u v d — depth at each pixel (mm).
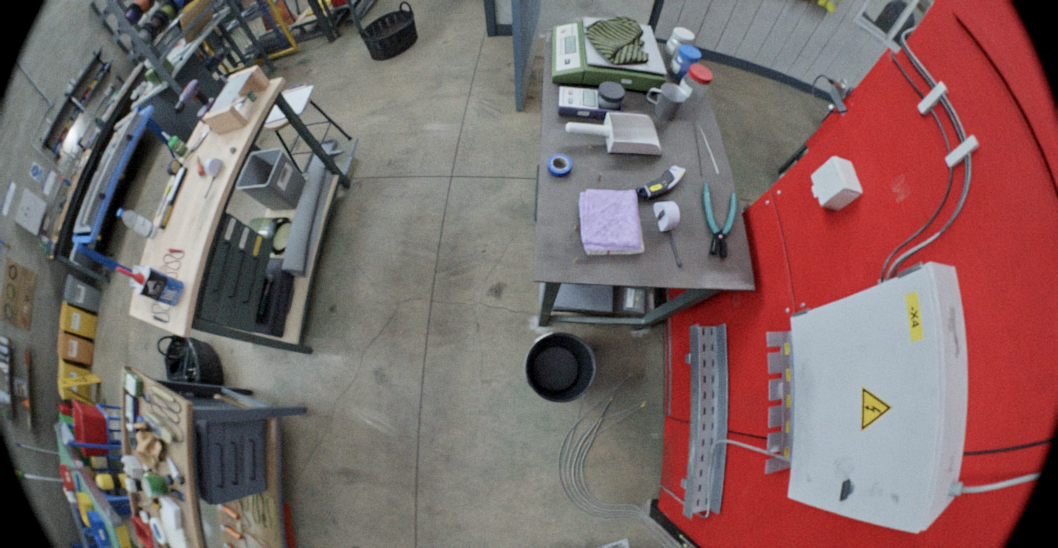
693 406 857
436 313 1539
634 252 719
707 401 876
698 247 729
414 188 1763
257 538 891
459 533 1199
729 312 898
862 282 404
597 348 1484
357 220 1704
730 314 891
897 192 312
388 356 1470
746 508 611
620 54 804
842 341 343
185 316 676
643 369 1449
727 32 1886
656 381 1429
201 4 1190
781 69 2055
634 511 1205
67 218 903
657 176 792
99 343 1353
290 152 1610
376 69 2139
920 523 99
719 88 2078
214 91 1804
